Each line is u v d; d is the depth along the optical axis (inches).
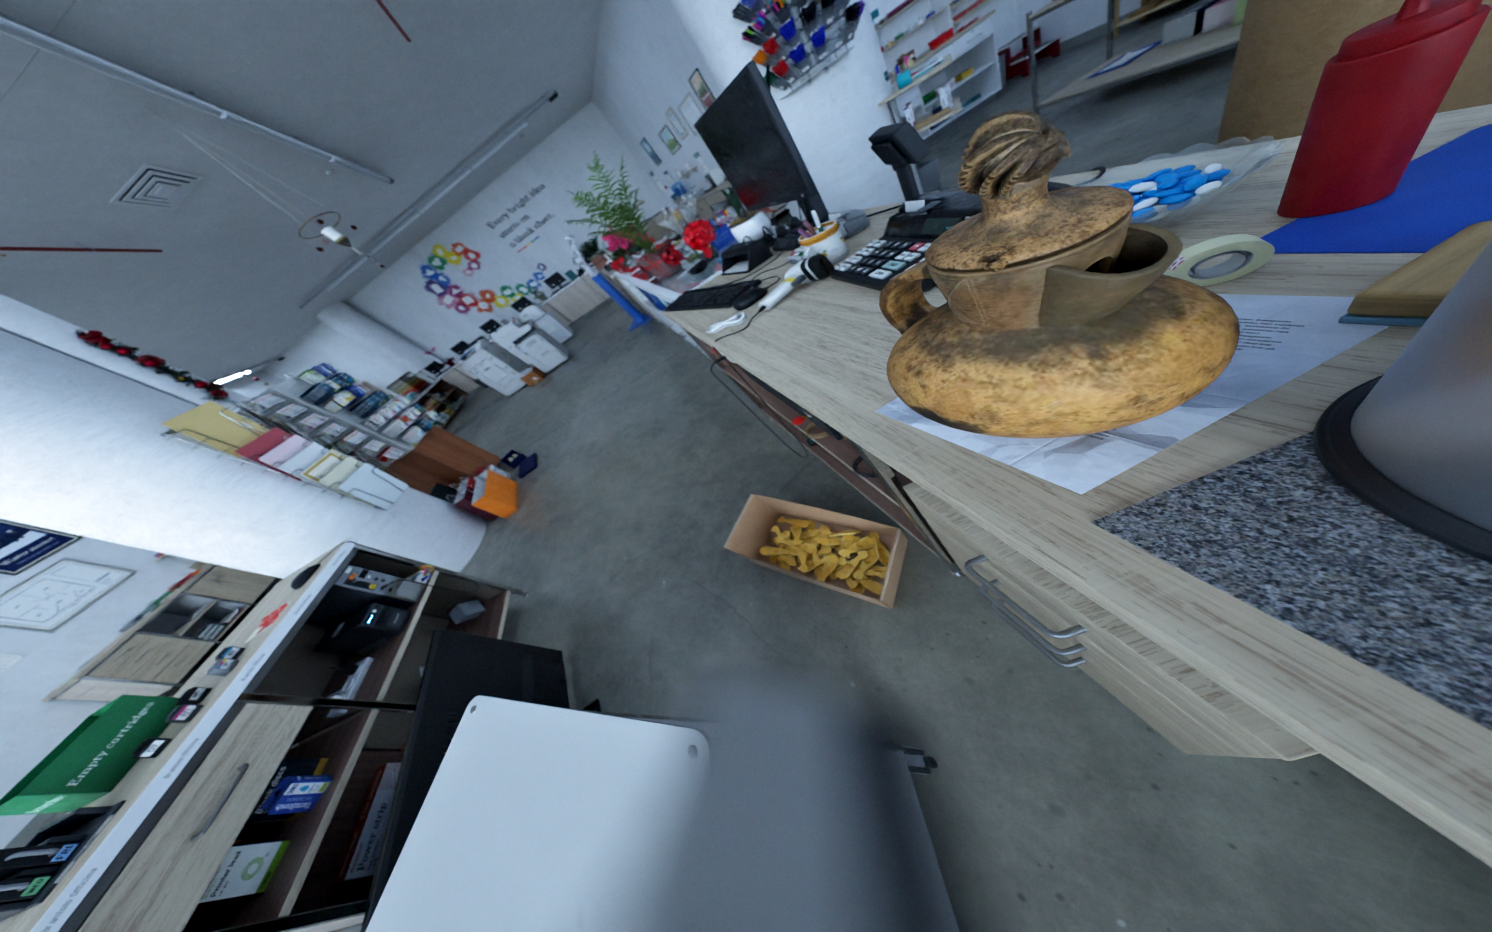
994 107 151.14
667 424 99.40
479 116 234.57
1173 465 10.60
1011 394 9.93
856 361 22.10
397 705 47.64
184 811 31.77
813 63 81.34
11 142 94.31
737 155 41.34
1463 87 40.48
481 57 184.23
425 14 140.45
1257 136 50.67
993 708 30.80
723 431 82.58
